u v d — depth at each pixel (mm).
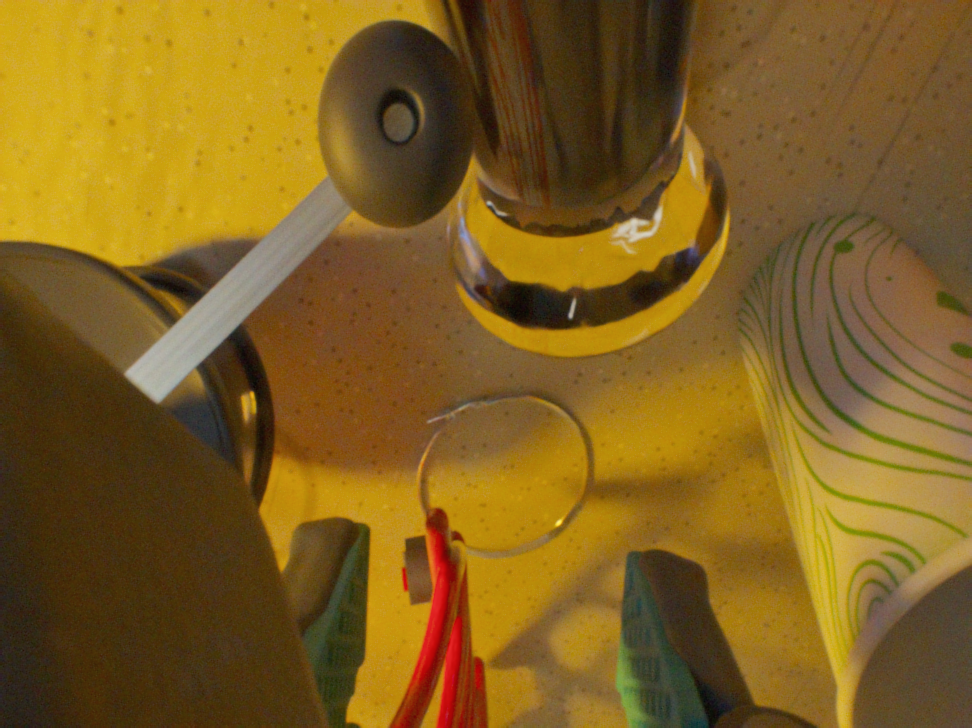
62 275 173
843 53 280
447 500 348
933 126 296
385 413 325
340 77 146
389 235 291
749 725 130
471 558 365
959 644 285
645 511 364
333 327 305
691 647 147
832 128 292
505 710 413
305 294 297
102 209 276
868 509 243
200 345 165
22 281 173
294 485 336
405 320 307
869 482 245
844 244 296
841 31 277
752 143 291
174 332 164
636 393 334
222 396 179
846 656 241
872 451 249
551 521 360
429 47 147
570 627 392
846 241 297
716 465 356
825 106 288
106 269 174
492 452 340
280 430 323
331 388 317
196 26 253
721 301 319
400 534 354
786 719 132
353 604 166
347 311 302
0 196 270
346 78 145
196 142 269
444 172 147
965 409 243
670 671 143
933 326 266
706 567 383
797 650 416
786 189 300
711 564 383
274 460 329
